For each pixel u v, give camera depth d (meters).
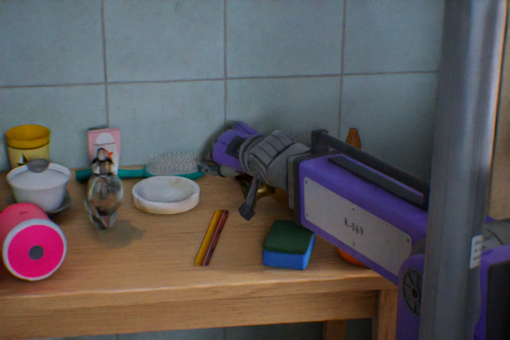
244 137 1.844
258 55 1.992
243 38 1.976
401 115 2.074
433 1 1.995
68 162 2.024
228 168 1.858
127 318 1.695
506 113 1.664
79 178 1.961
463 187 1.036
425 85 2.057
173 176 1.944
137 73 1.975
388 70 2.035
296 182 1.579
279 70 2.008
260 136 1.798
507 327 1.248
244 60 1.992
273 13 1.965
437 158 1.041
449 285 1.077
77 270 1.691
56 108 1.981
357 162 1.554
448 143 1.025
